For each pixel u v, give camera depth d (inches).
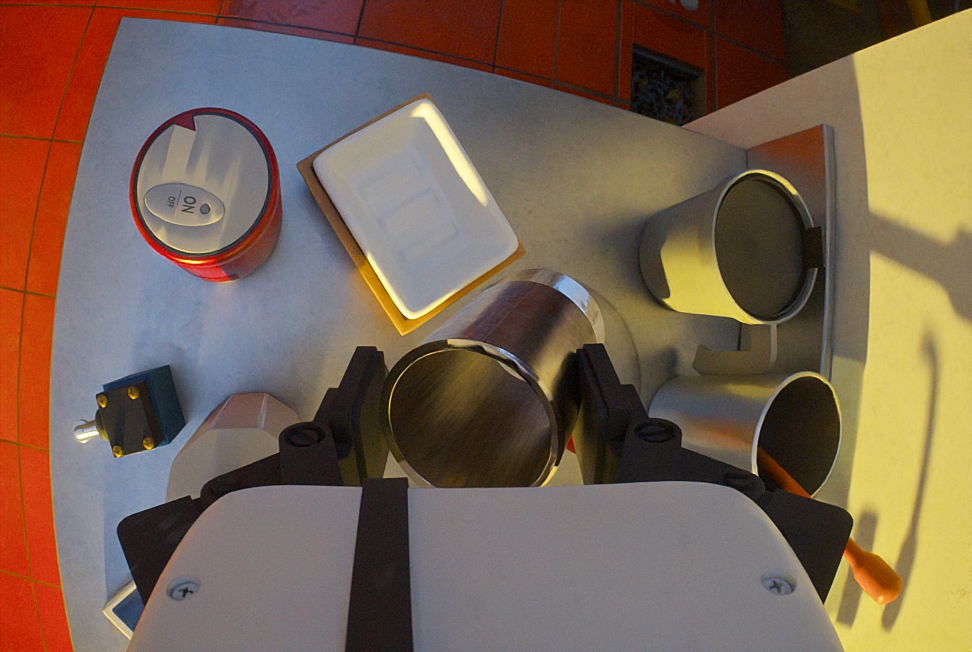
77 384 12.39
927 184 13.66
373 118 14.33
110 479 12.53
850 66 16.50
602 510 3.52
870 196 15.69
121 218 13.12
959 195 12.60
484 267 14.64
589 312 7.88
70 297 12.46
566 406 5.81
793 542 3.86
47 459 37.16
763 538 3.17
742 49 66.23
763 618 2.50
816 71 18.00
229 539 3.08
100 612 11.86
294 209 14.90
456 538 3.21
